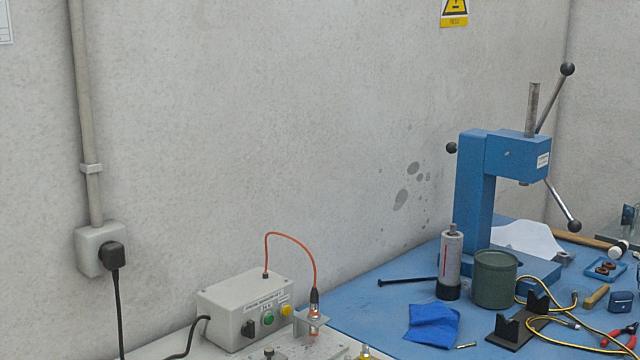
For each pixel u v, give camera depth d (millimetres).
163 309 1195
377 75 1522
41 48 925
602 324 1406
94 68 992
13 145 925
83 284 1059
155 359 1123
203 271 1248
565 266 1681
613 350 1307
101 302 1092
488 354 1291
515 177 1518
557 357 1282
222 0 1144
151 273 1157
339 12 1377
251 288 1192
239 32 1188
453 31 1727
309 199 1436
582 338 1351
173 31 1083
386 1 1488
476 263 1464
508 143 1511
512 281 1450
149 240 1138
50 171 975
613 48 2189
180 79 1114
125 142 1060
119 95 1034
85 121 977
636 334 1367
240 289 1187
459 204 1643
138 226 1115
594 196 2345
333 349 1146
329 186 1478
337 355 1137
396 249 1749
